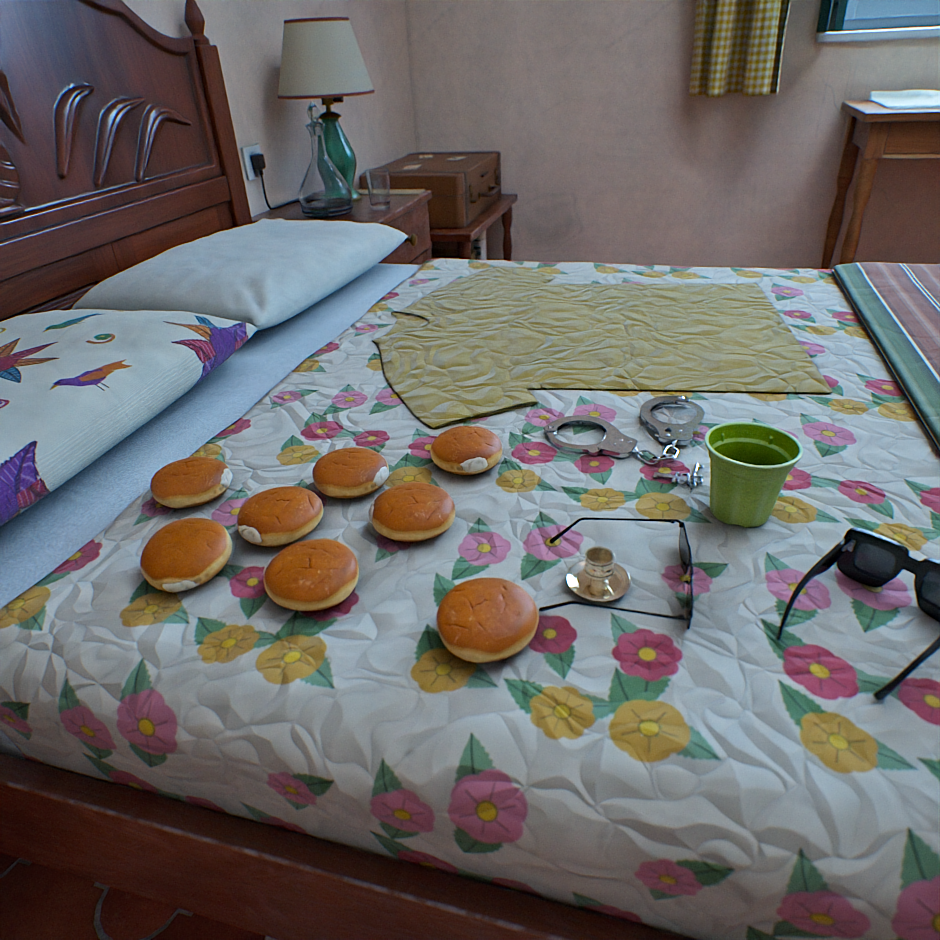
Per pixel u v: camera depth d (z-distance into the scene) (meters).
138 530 0.775
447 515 0.727
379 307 1.406
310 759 0.549
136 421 0.927
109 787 0.681
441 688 0.565
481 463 0.819
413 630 0.624
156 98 1.527
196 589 0.686
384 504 0.735
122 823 0.660
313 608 0.634
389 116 2.793
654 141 2.838
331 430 0.960
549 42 2.760
